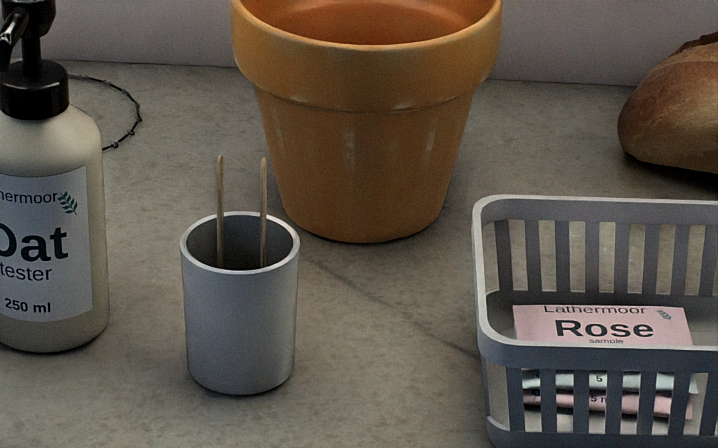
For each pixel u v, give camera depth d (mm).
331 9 1106
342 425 932
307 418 936
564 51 1228
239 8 1016
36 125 925
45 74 928
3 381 953
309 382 961
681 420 894
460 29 1083
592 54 1228
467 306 1021
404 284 1037
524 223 986
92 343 983
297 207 1071
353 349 985
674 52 1151
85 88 1216
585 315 975
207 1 1222
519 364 874
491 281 1042
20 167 920
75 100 1202
